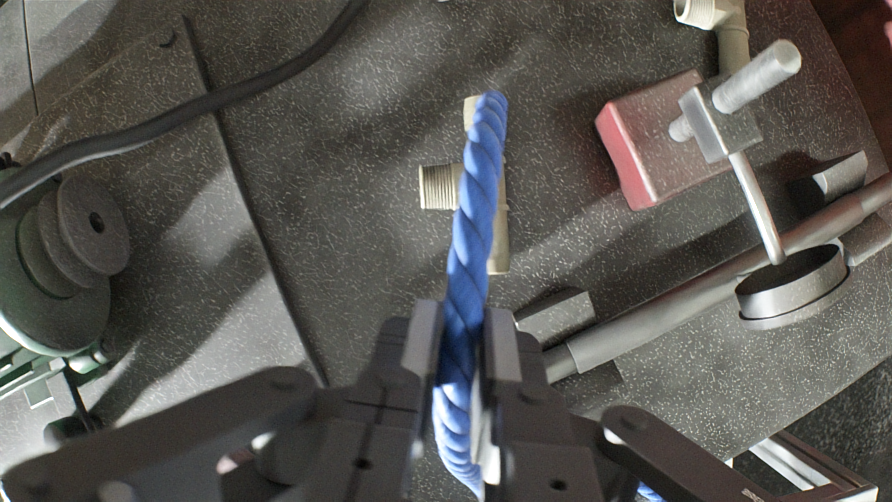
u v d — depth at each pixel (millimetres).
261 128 356
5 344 246
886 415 987
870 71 336
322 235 351
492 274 340
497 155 145
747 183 221
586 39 337
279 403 90
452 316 134
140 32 368
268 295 341
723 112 212
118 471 66
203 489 79
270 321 341
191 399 87
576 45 338
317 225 351
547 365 287
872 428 991
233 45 360
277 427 89
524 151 340
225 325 344
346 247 349
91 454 68
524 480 72
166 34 346
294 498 98
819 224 272
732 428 323
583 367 285
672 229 330
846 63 363
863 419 995
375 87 349
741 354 324
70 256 266
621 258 333
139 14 369
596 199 335
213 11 362
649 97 279
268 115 356
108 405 353
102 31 372
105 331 353
